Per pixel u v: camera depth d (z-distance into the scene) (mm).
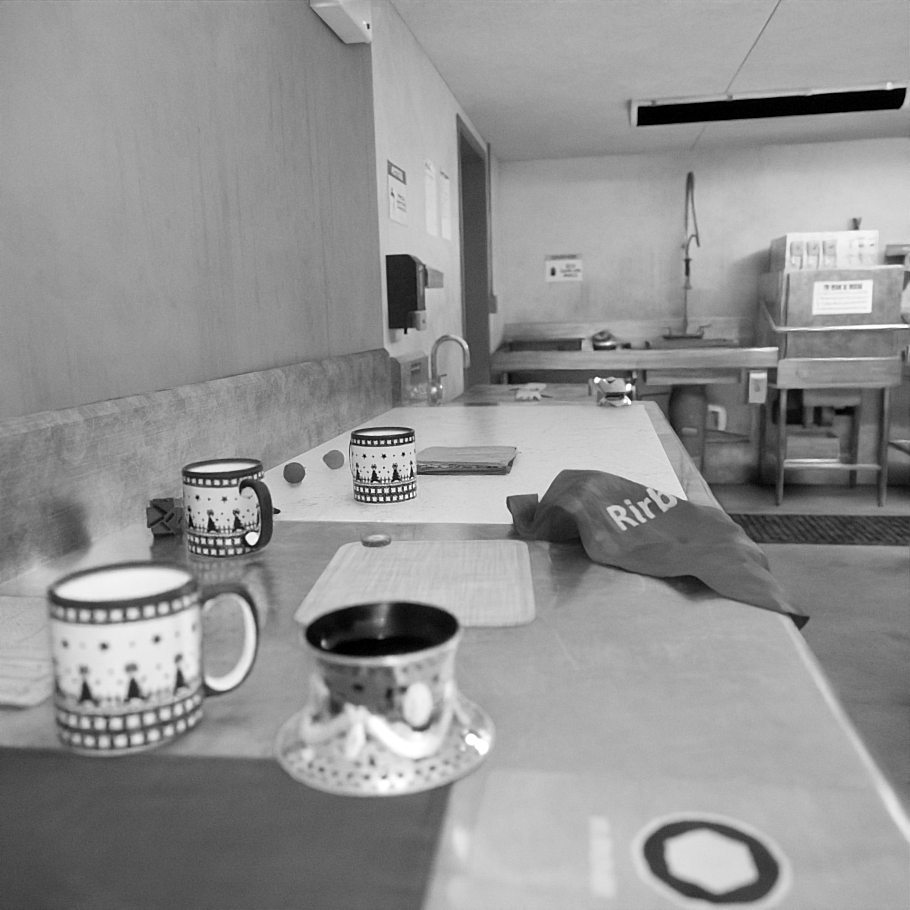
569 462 1417
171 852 408
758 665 605
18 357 912
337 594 777
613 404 2190
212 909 368
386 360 2393
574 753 493
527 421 1954
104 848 413
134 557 930
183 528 1033
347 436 1798
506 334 5514
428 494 1199
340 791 453
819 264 4558
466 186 4682
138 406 1100
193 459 1249
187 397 1230
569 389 3572
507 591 772
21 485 876
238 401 1405
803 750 489
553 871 386
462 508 1108
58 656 499
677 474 1298
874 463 5284
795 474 5380
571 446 1581
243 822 430
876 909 356
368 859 398
